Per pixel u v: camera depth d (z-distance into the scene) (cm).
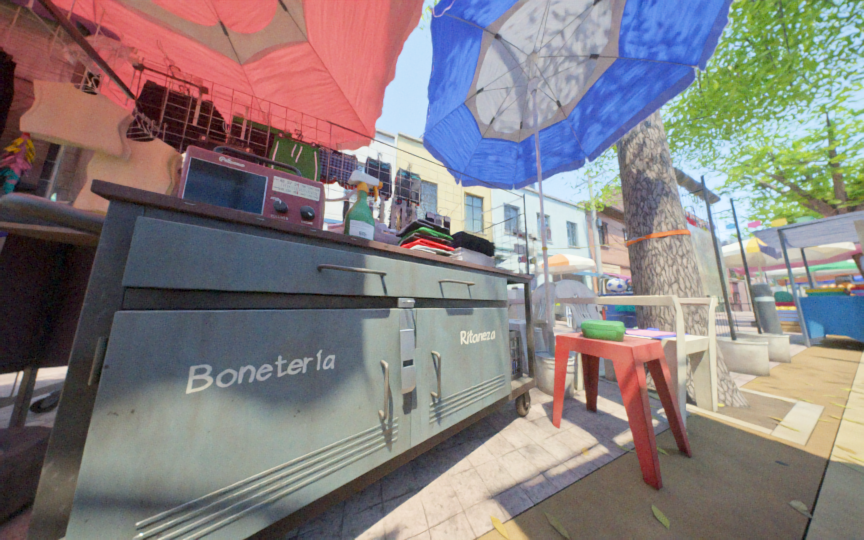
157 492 24.0
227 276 29.9
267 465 30.6
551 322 123.6
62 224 26.4
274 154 121.6
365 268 44.1
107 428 22.3
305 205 41.4
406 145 677.5
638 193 150.0
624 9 112.6
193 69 142.4
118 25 120.9
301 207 39.8
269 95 163.0
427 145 177.8
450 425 55.3
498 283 78.8
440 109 158.0
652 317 132.2
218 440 27.6
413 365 47.2
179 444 25.4
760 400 109.7
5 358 66.7
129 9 117.8
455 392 57.8
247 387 30.0
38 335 70.8
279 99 164.3
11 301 67.1
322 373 36.6
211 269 28.9
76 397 22.1
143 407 24.0
